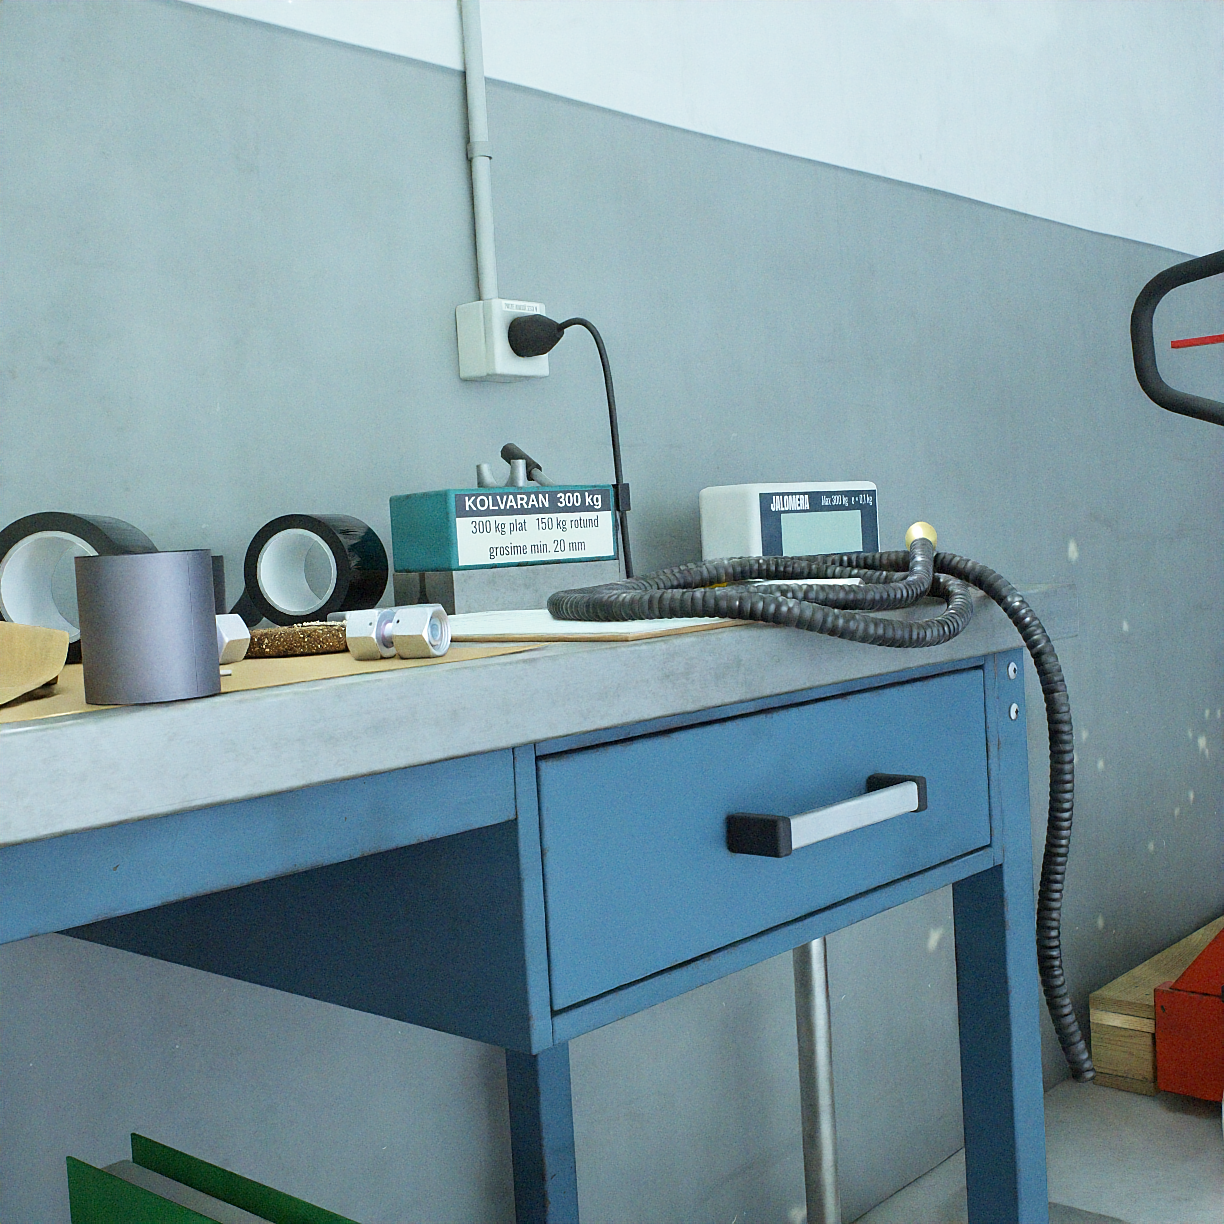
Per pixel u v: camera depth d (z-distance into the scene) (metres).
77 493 1.193
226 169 1.297
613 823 0.795
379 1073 1.410
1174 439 2.789
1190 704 2.833
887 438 2.067
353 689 0.632
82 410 1.197
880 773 0.976
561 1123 1.473
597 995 0.794
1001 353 2.306
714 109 1.793
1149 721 2.696
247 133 1.313
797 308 1.914
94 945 1.200
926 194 2.148
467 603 1.182
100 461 1.208
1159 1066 2.284
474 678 0.683
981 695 1.084
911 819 1.012
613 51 1.662
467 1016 0.780
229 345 1.297
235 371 1.301
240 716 0.592
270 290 1.329
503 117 1.539
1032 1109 1.135
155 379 1.245
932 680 1.035
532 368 1.488
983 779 1.085
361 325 1.402
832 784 0.944
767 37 1.872
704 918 0.850
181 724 0.572
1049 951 1.014
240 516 1.304
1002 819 1.106
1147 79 2.715
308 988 0.869
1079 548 2.496
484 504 1.190
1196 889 2.846
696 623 0.839
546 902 0.760
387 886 0.815
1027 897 1.132
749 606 0.847
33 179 1.169
